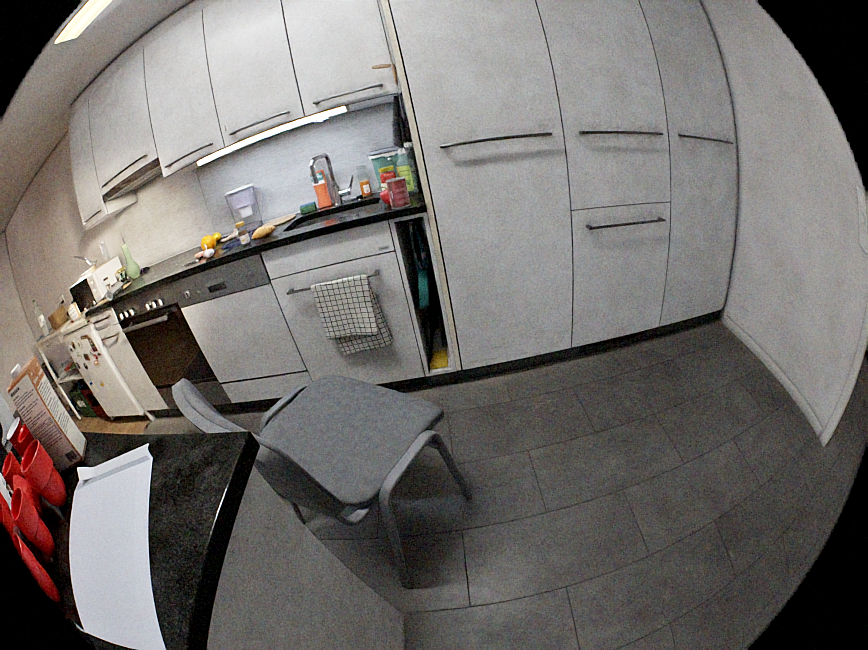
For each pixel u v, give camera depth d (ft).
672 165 3.845
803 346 2.837
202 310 4.807
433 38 3.157
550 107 3.580
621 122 3.608
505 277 4.718
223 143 4.284
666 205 4.160
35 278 5.963
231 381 5.572
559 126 3.700
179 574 0.679
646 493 3.184
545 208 4.243
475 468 4.228
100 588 0.482
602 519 3.121
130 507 0.889
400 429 2.970
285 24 3.479
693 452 3.363
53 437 0.974
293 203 5.900
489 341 5.222
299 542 1.429
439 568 3.111
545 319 5.065
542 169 3.988
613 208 4.222
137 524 0.825
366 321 4.798
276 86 3.941
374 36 3.673
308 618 1.195
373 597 2.088
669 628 1.588
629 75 3.243
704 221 4.246
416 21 3.033
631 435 3.981
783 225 2.997
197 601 0.612
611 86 3.363
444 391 5.641
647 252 4.540
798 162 2.089
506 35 3.116
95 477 1.030
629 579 2.365
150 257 6.172
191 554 0.756
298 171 5.616
